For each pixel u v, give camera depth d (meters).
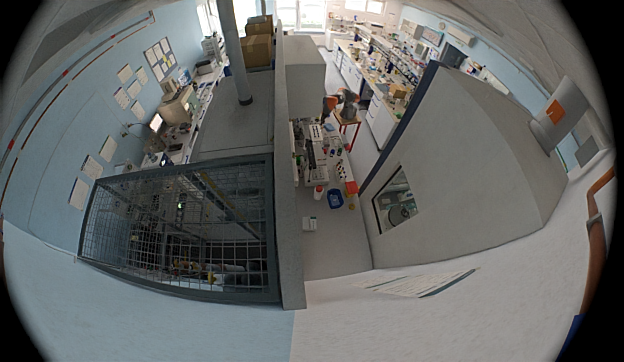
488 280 0.169
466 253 0.506
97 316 0.089
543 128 0.321
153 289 0.493
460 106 0.506
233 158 0.770
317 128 2.072
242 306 0.456
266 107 0.998
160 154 1.773
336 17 4.965
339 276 1.448
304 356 0.144
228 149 0.834
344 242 1.612
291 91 1.331
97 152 1.094
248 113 0.972
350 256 1.542
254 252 2.370
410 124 0.894
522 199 0.261
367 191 1.649
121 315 0.142
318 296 0.593
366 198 1.683
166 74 2.290
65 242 0.534
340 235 1.647
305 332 0.231
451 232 0.618
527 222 0.231
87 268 0.366
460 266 0.383
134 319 0.154
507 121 0.395
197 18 2.825
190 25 2.633
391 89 2.844
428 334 0.120
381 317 0.237
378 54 4.137
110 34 0.783
